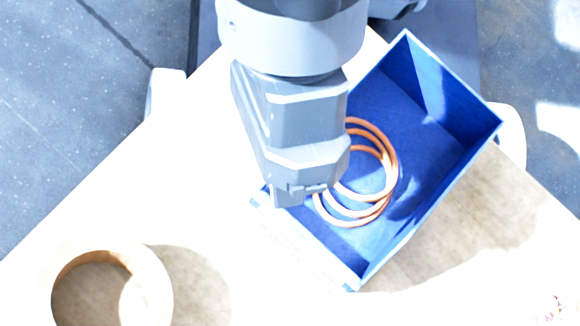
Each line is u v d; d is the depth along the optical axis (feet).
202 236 2.665
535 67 6.107
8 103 5.339
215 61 2.809
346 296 2.705
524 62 6.100
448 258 2.798
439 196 2.563
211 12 5.121
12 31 5.453
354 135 2.824
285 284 2.678
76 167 5.325
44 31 5.492
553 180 5.921
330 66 1.909
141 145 2.697
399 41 2.717
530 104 6.028
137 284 2.593
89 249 2.433
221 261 2.658
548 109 6.046
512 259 2.840
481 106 2.673
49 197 5.250
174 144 2.717
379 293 2.727
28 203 5.217
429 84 2.771
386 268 2.751
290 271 2.691
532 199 2.905
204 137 2.741
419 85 2.810
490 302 2.790
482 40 6.076
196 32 5.171
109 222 2.621
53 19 5.522
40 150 5.308
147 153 2.694
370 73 2.788
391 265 2.757
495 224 2.858
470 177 2.881
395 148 2.840
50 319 2.367
